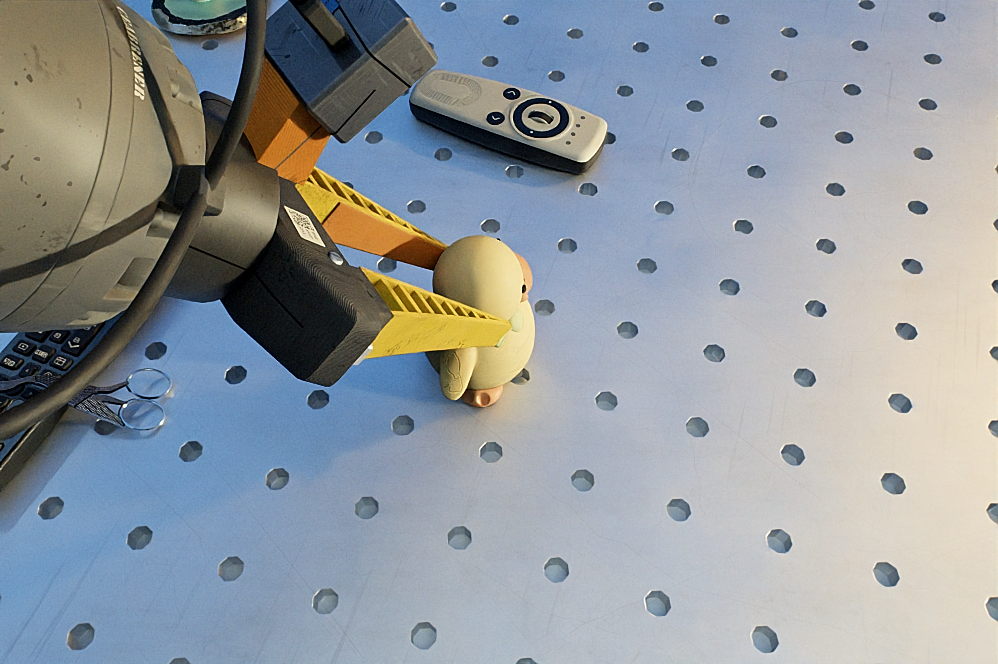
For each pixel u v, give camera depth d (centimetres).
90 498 43.8
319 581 41.4
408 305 32.9
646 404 46.6
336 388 47.2
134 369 48.0
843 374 47.6
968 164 56.3
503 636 39.9
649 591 41.1
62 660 39.5
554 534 42.6
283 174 28.0
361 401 46.8
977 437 45.5
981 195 54.8
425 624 40.6
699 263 52.0
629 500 43.6
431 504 43.5
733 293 52.1
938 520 43.0
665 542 42.4
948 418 46.1
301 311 27.4
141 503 43.6
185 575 41.6
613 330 49.3
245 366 48.1
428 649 39.6
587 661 39.3
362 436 45.6
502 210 54.4
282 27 26.6
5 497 43.9
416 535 42.6
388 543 42.4
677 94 60.2
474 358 42.9
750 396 46.9
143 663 39.4
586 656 39.4
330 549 42.2
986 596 41.0
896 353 48.4
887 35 63.5
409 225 41.1
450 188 55.4
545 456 44.9
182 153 22.2
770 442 45.4
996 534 42.6
